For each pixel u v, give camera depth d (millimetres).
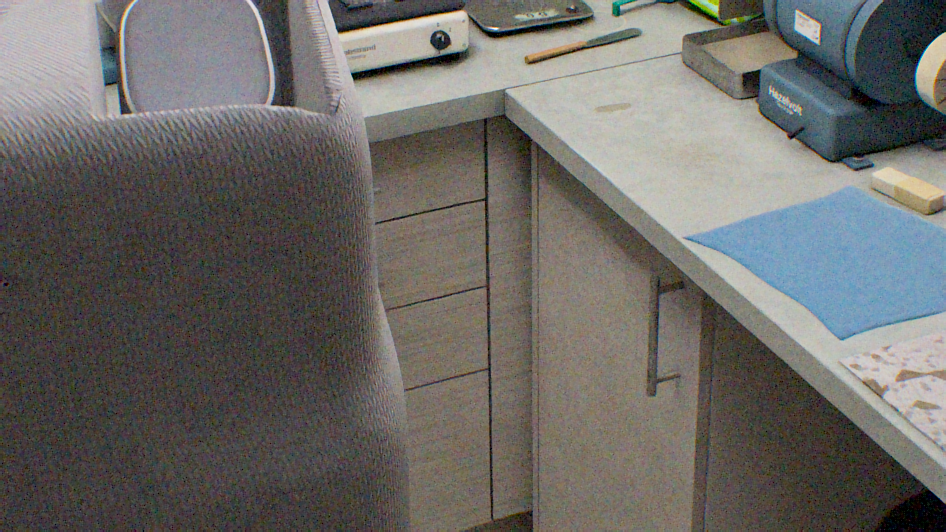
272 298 1329
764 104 2422
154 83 1386
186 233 1292
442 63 2611
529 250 2721
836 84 2331
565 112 2461
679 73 2563
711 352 2264
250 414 1364
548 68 2588
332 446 1376
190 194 1281
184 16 1501
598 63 2599
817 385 1936
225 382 1353
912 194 2195
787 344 1975
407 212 2605
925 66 2158
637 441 2475
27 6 1399
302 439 1371
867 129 2309
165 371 1340
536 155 2579
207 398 1356
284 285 1326
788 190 2252
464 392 2786
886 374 1888
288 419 1369
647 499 2485
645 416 2435
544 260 2632
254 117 1279
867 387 1874
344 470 1382
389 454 1409
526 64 2602
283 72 1648
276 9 1620
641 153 2349
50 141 1258
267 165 1284
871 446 2451
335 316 1353
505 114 2544
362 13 2548
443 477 2841
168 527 1373
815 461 2420
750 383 2311
